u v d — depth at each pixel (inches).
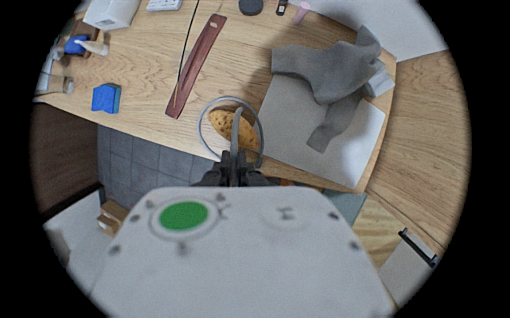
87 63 12.08
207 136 13.65
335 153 13.69
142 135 13.73
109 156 49.63
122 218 48.63
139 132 13.68
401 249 53.42
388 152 13.00
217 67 12.53
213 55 12.32
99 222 42.77
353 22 10.35
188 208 2.46
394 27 7.86
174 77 12.69
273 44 12.05
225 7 11.34
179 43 12.07
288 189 3.34
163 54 12.25
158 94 12.99
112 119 13.45
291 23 11.58
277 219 2.29
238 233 1.98
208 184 3.93
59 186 29.72
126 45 11.92
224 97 12.76
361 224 53.36
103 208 46.96
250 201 2.80
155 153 48.89
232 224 2.16
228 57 12.35
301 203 2.77
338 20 11.11
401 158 11.06
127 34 11.65
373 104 12.75
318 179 14.24
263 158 13.93
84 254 31.80
